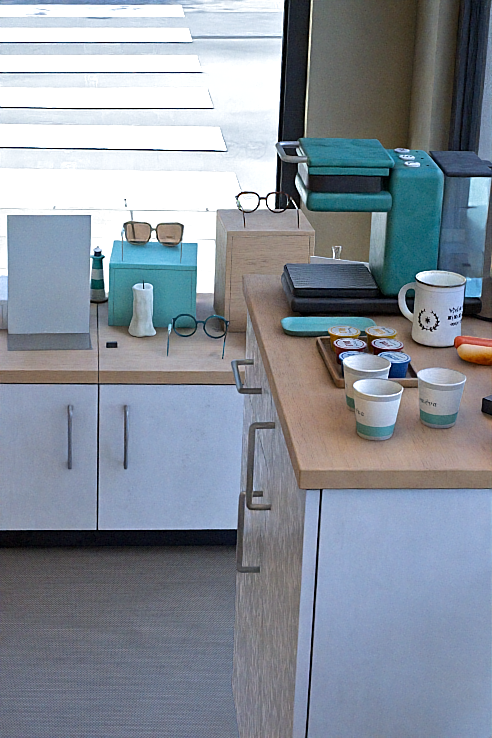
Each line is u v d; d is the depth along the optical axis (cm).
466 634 212.4
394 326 253.6
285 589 223.4
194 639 337.7
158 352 365.2
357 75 397.9
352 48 395.5
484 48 368.0
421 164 252.9
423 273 247.2
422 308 243.8
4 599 350.3
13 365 354.0
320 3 391.1
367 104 400.6
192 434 360.7
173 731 305.5
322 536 205.6
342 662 212.2
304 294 255.3
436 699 215.4
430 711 216.0
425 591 209.7
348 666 212.5
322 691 213.4
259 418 257.5
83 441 359.0
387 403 208.5
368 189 250.0
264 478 250.0
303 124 405.5
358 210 251.0
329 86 398.2
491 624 212.2
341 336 238.1
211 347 369.6
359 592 208.8
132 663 327.8
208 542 377.5
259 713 255.4
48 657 328.6
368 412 209.2
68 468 357.2
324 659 211.8
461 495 205.4
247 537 275.5
